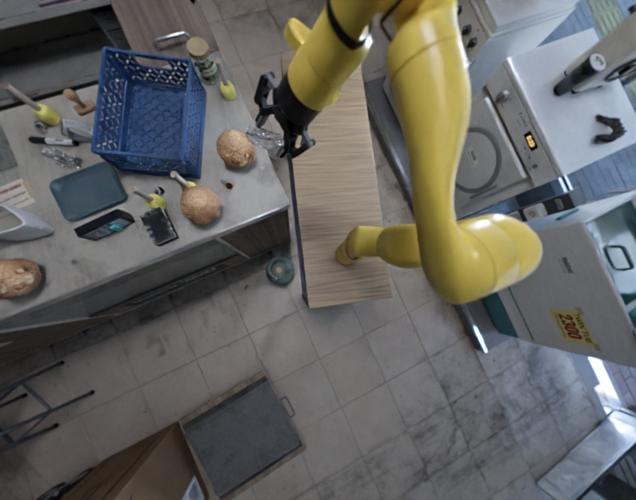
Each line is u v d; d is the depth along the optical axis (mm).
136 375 1577
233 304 1696
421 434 1794
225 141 721
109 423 1534
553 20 1145
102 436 1523
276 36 1913
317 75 307
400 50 219
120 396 1555
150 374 1589
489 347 1819
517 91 1043
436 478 1780
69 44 1547
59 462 1481
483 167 1328
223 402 1515
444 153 227
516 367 1943
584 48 1088
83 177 761
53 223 743
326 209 983
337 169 1004
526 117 1054
